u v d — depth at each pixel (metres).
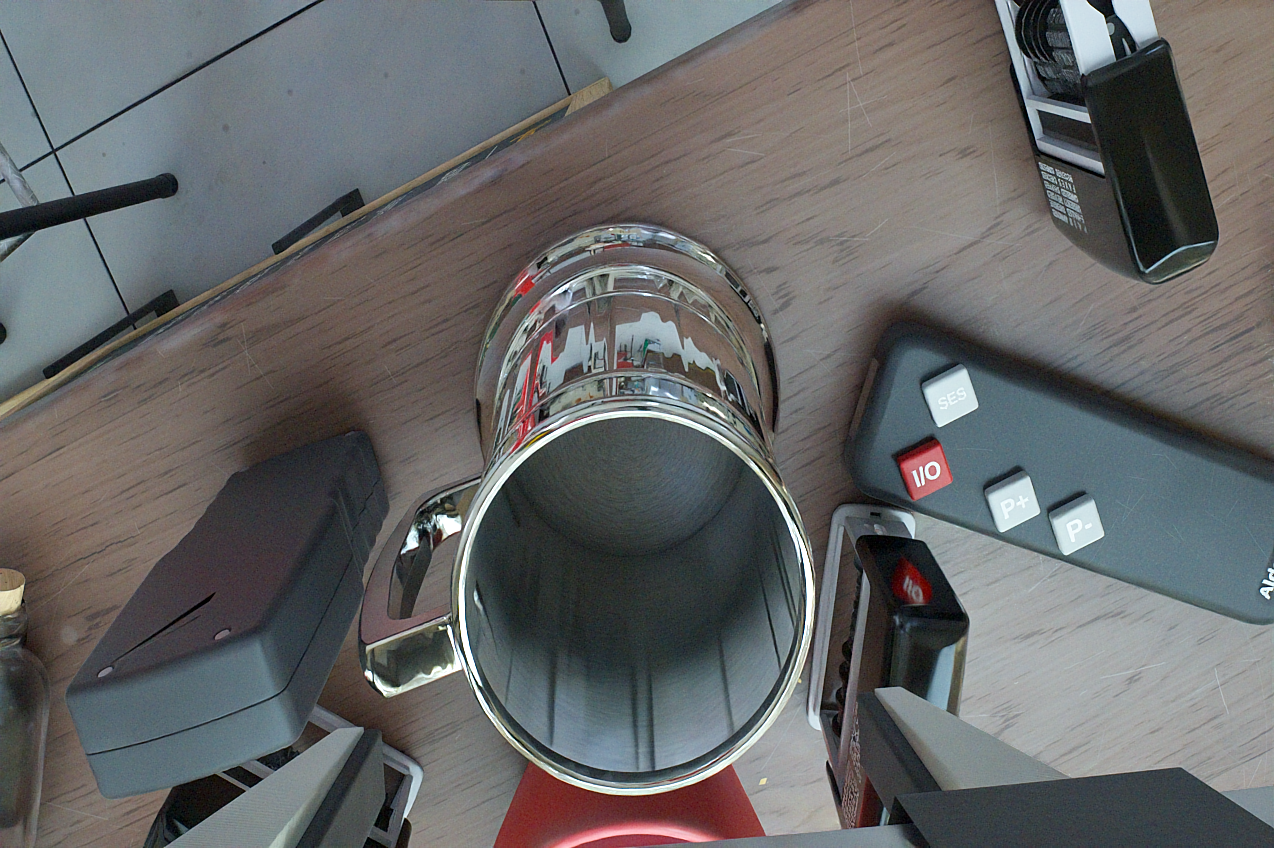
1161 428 0.382
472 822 0.424
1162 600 0.412
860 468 0.381
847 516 0.401
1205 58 0.378
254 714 0.267
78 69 1.355
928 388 0.371
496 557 0.315
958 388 0.371
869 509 0.401
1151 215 0.307
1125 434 0.380
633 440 0.376
